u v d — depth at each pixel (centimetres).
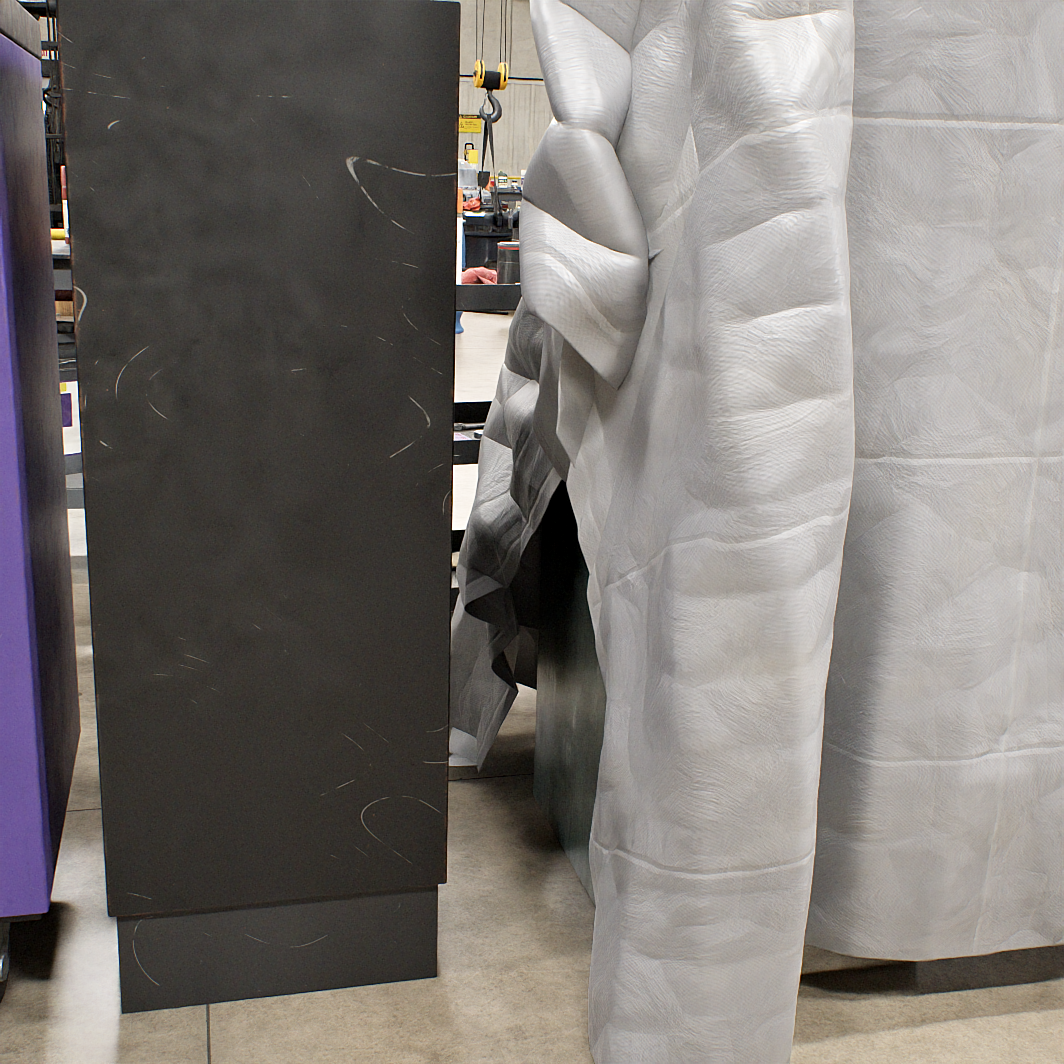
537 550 253.6
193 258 153.4
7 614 158.6
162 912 174.2
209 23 147.5
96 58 145.7
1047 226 152.9
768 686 139.6
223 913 176.3
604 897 162.0
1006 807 171.2
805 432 134.7
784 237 130.7
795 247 130.7
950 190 148.7
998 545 162.0
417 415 164.5
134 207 150.5
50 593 184.6
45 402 186.8
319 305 158.2
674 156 138.1
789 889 149.2
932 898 173.2
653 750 149.3
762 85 128.8
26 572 159.3
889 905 174.1
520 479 205.6
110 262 151.4
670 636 143.4
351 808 175.9
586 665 204.5
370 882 179.3
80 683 287.0
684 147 137.8
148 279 152.8
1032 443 159.8
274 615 166.6
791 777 143.6
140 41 146.3
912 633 161.9
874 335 153.4
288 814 173.9
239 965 178.8
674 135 137.6
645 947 153.8
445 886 210.5
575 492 155.0
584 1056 171.1
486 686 243.0
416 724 175.0
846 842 172.2
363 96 153.4
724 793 144.3
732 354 133.5
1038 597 165.8
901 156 147.3
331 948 181.5
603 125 136.0
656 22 135.8
